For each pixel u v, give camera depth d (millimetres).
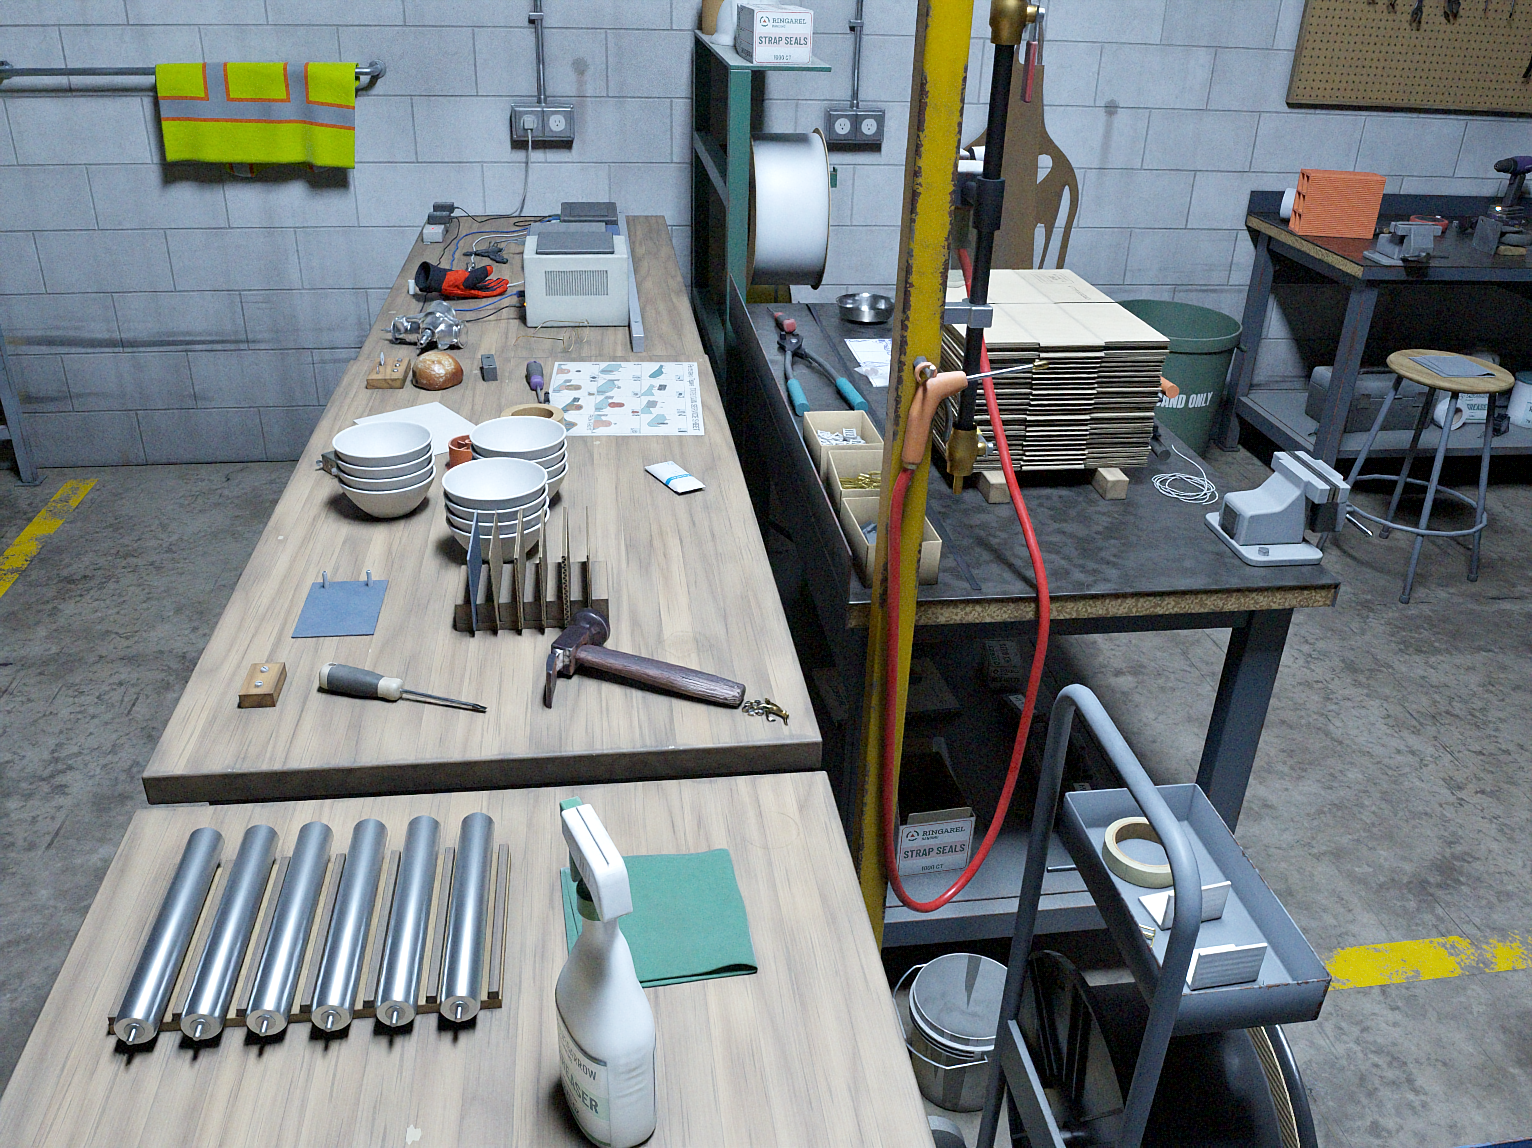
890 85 4000
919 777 2360
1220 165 4278
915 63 1322
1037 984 1619
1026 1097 1569
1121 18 4000
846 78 3971
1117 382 2038
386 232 3991
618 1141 959
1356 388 4206
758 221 3123
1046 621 1766
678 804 1358
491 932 1160
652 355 2678
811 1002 1114
